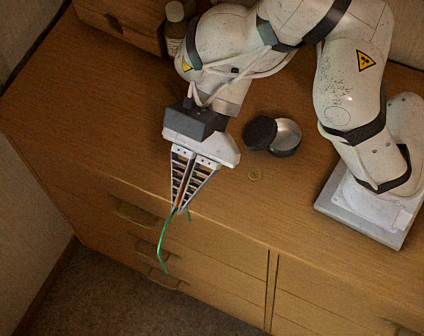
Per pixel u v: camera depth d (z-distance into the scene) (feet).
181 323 6.343
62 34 4.537
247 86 3.162
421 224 3.757
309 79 4.262
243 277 4.725
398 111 2.982
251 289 4.912
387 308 3.830
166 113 2.944
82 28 4.553
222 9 2.769
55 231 6.191
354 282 3.618
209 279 5.258
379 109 2.468
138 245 5.394
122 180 3.984
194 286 5.737
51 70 4.396
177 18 4.016
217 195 3.905
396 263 3.656
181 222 4.274
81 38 4.512
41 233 5.933
